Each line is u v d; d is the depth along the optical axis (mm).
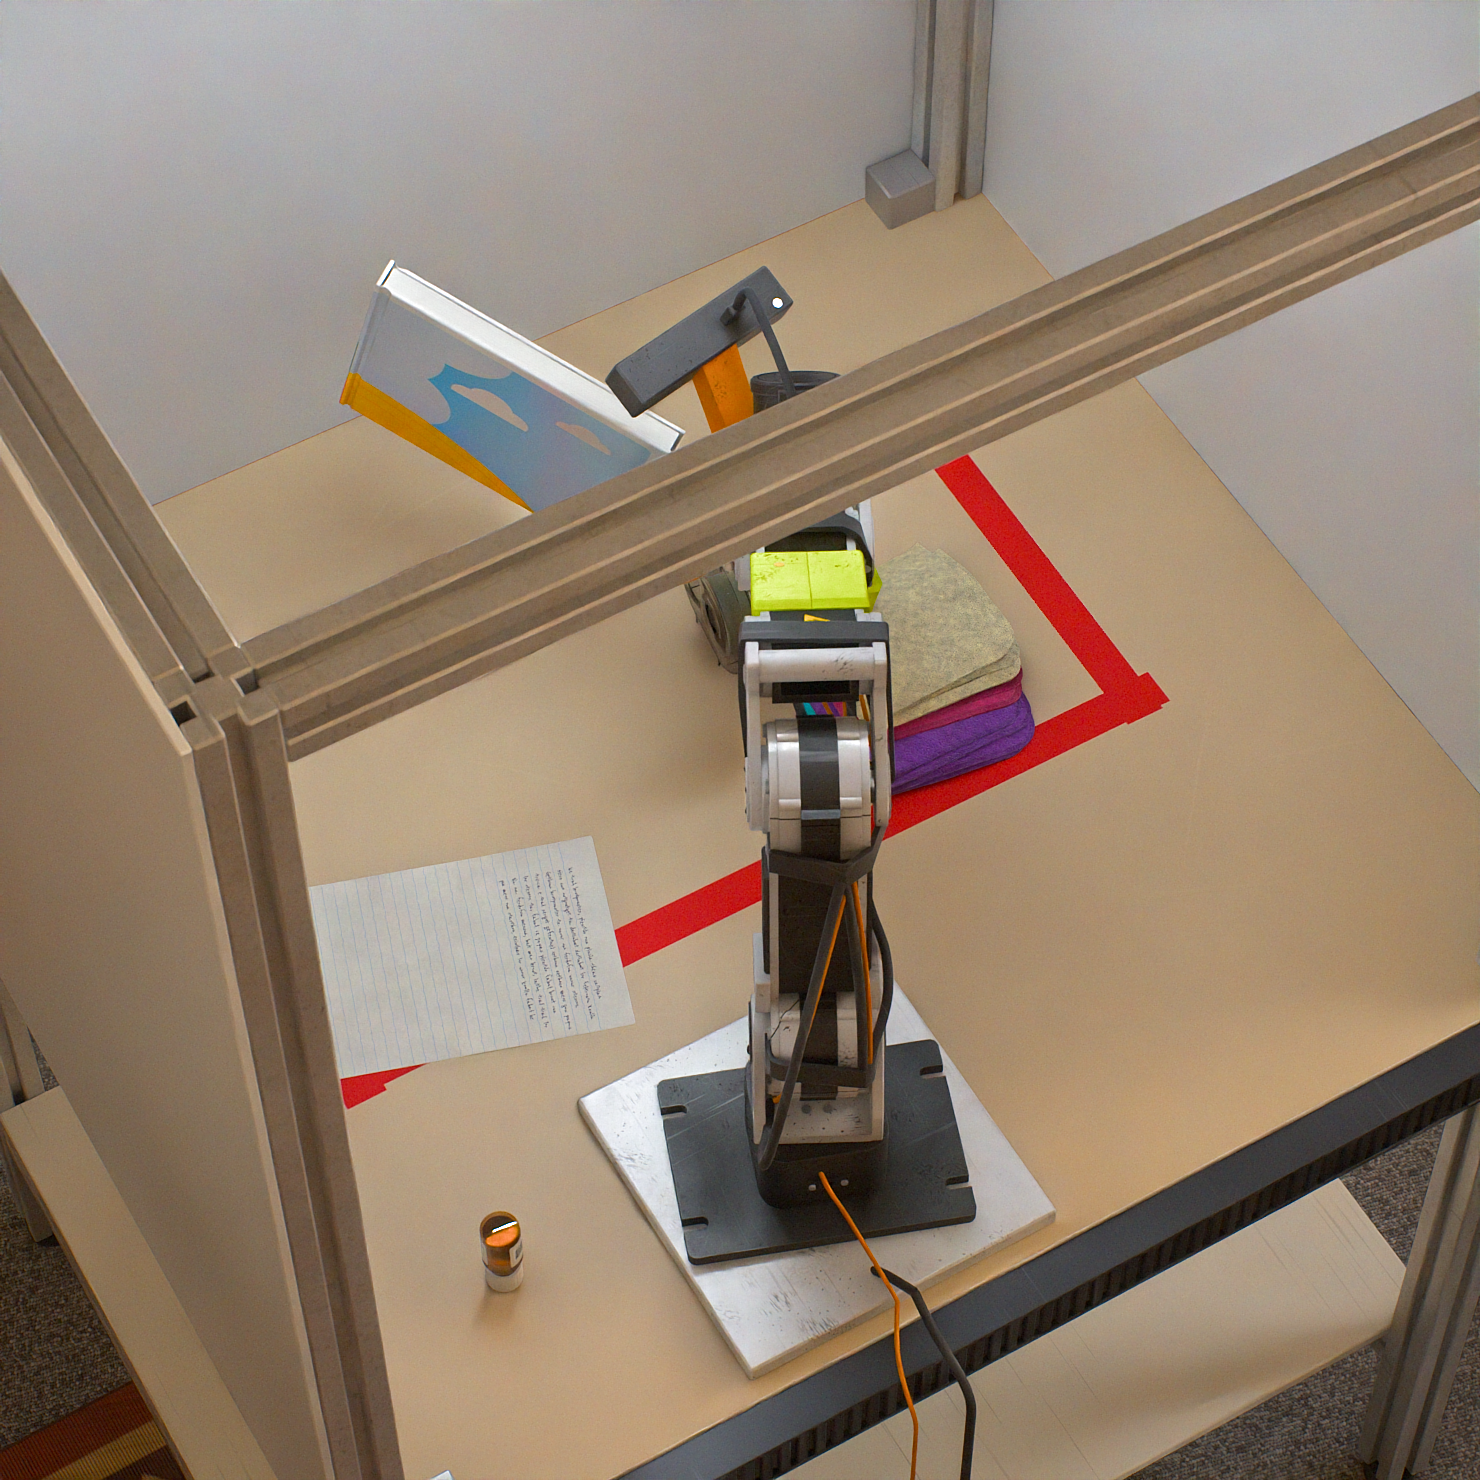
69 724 1897
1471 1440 3297
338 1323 2115
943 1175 2508
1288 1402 3317
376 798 2701
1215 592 2801
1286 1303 3109
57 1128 3200
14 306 1806
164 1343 3091
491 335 2563
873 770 2293
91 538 1730
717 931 2640
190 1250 2327
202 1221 2224
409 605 1715
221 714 1677
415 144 2714
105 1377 3331
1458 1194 2877
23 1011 2582
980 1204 2506
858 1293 2470
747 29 2805
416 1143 2549
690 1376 2455
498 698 2749
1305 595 2799
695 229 2937
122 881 1957
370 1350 2136
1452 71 2346
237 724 1685
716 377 2469
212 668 1692
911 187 2972
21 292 2621
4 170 2534
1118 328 1799
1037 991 2613
